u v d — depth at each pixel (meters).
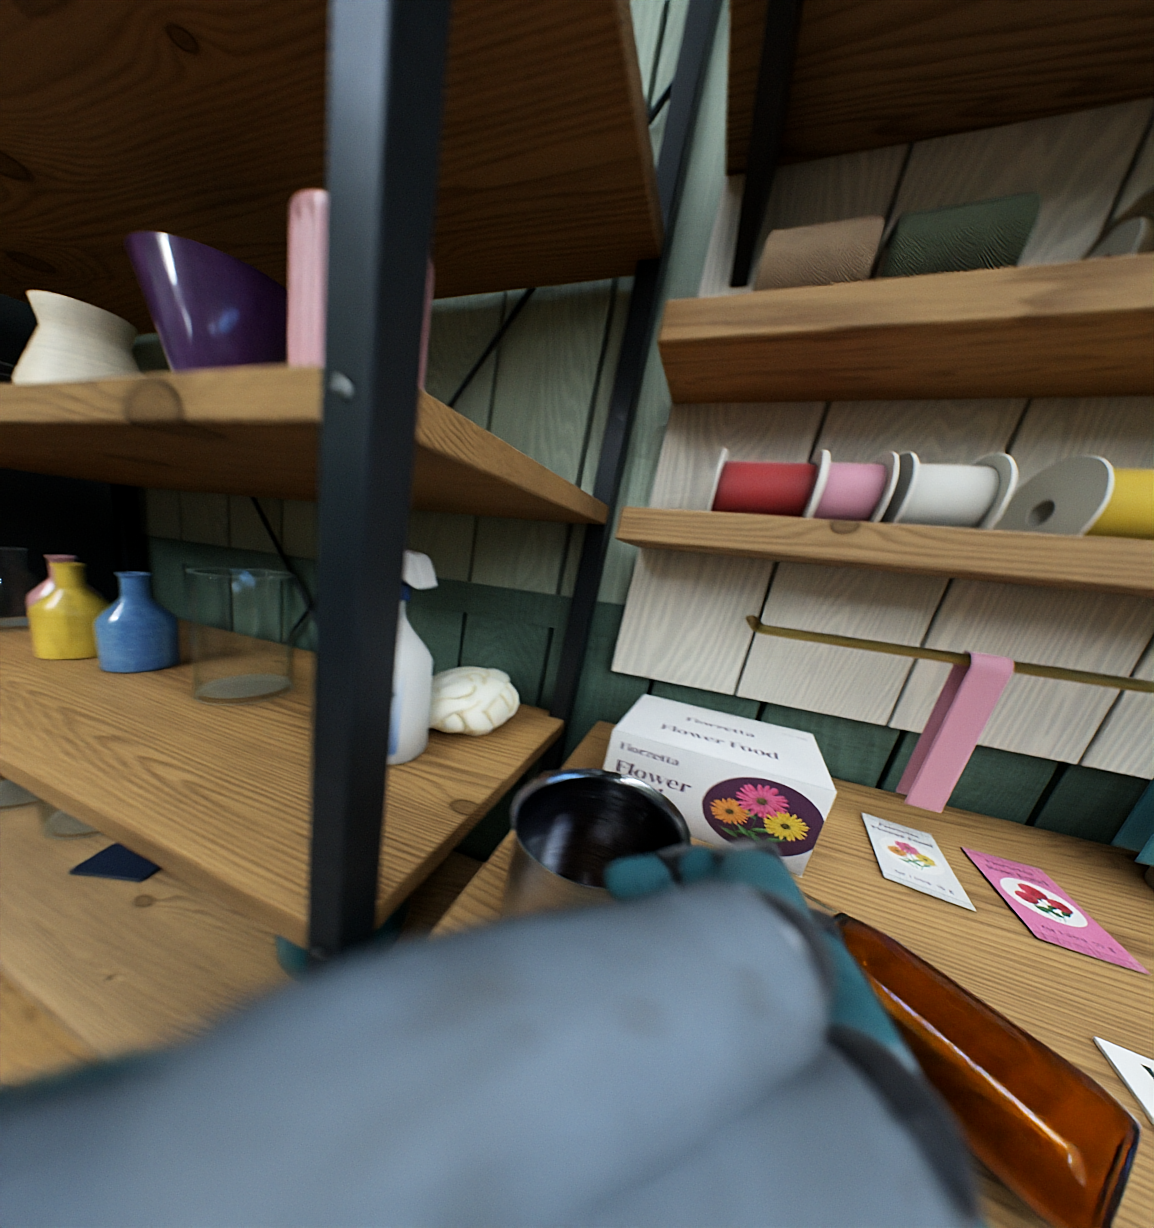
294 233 0.263
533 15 0.221
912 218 0.250
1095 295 0.224
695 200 0.395
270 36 0.244
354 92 0.121
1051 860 0.337
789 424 0.384
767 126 0.276
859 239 0.257
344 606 0.159
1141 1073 0.184
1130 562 0.237
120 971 0.427
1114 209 0.294
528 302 0.467
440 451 0.180
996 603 0.355
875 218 0.257
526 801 0.211
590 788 0.242
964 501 0.269
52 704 0.409
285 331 0.402
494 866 0.265
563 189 0.324
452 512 0.519
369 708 0.177
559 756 0.526
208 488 0.581
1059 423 0.322
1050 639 0.347
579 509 0.360
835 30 0.261
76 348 0.427
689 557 0.437
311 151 0.315
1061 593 0.339
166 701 0.443
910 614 0.378
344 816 0.183
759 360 0.313
